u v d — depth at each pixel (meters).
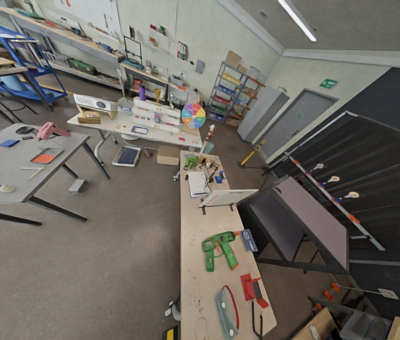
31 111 1.629
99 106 1.060
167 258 1.102
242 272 0.694
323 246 0.689
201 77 3.411
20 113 1.544
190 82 3.470
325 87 2.220
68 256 0.886
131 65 2.621
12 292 0.710
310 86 2.503
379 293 1.451
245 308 0.589
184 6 2.340
